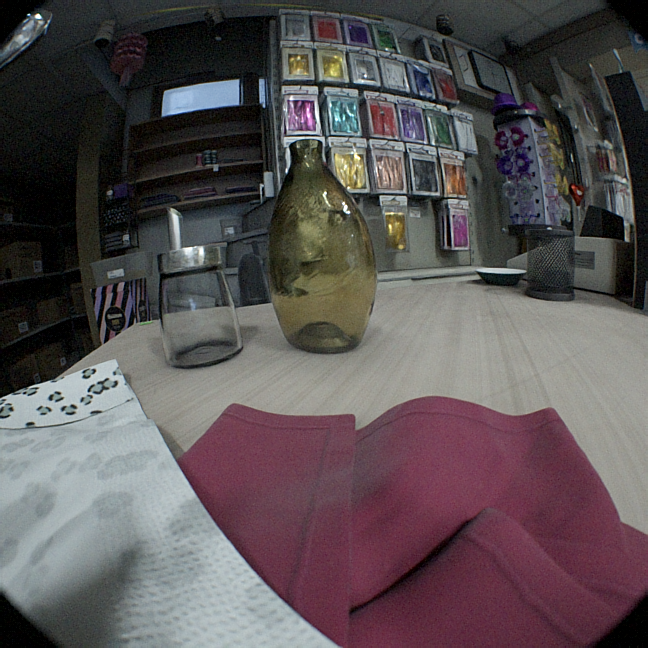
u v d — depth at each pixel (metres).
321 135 0.999
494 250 1.527
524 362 0.157
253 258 0.994
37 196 2.161
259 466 0.094
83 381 0.148
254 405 0.147
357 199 1.184
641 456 0.052
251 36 1.711
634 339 0.147
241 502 0.073
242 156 2.004
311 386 0.165
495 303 0.327
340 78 0.929
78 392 0.138
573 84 0.886
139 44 0.788
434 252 1.330
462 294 0.402
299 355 0.217
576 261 0.368
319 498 0.070
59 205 2.575
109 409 0.136
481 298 0.363
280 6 0.916
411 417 0.094
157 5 0.648
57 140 1.494
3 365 1.322
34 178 1.900
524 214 1.128
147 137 1.743
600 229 0.315
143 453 0.080
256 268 1.003
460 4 0.796
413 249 1.298
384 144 1.060
